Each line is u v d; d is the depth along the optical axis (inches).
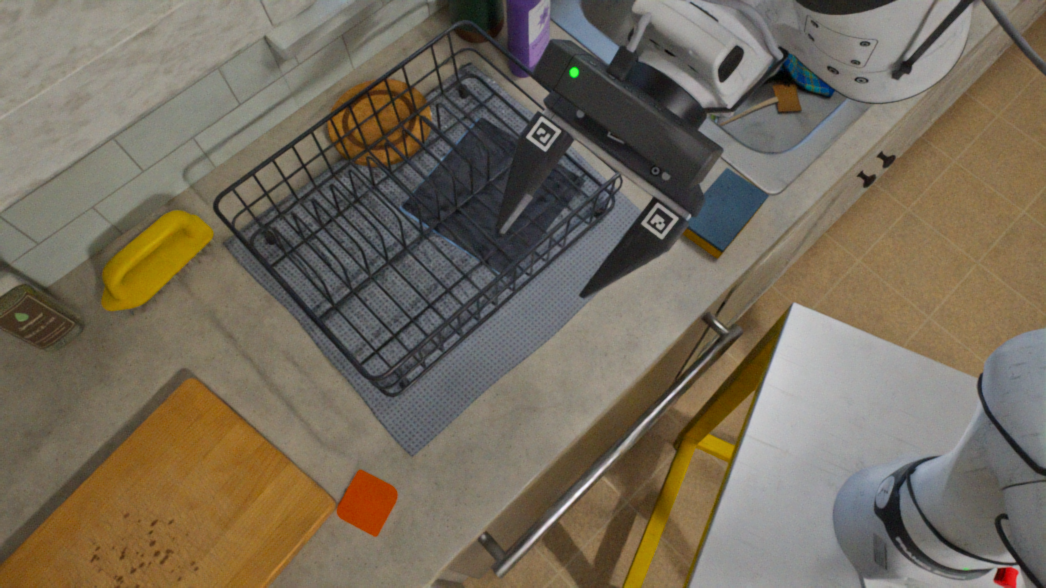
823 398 37.41
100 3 17.08
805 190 41.24
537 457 35.51
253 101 40.06
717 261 39.54
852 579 34.15
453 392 36.60
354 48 42.90
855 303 77.33
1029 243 80.14
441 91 42.19
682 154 17.15
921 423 36.95
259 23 20.36
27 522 34.22
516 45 41.44
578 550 67.82
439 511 34.53
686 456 65.78
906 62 16.54
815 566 34.35
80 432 35.83
